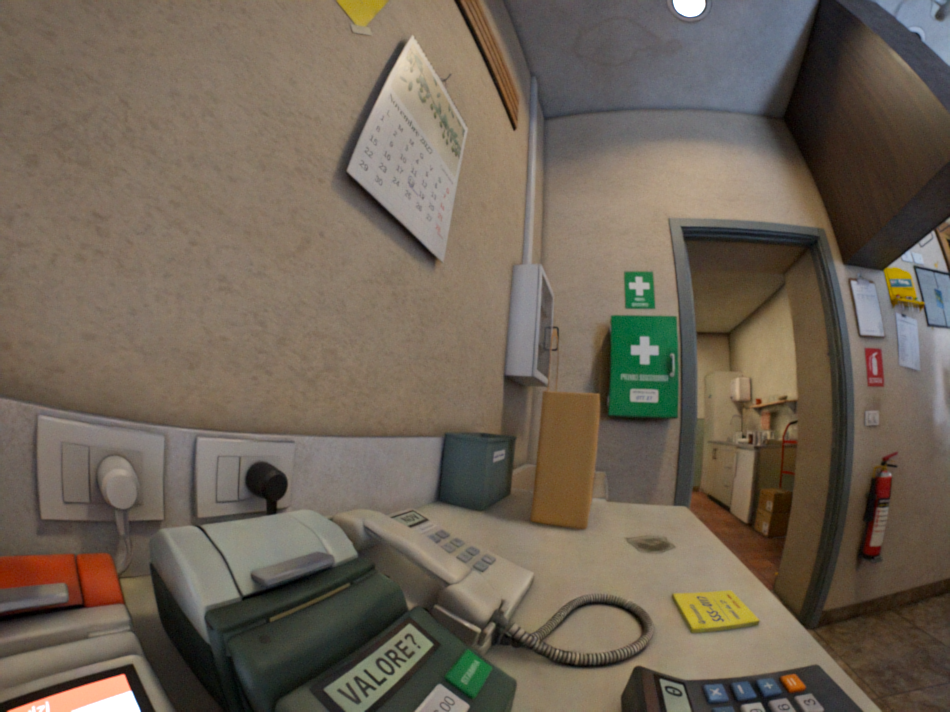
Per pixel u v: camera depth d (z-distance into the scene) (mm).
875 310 889
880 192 606
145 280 179
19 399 68
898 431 733
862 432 856
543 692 144
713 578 285
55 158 71
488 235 940
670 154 1521
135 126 130
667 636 192
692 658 154
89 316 131
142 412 180
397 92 455
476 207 849
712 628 183
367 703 81
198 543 109
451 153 660
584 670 165
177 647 88
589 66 1425
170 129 165
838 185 912
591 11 1057
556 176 1765
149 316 187
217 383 256
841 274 1023
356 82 383
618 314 1473
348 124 388
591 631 217
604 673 158
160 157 166
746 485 2682
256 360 300
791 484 2349
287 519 177
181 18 115
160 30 103
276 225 310
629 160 1611
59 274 100
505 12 1100
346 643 112
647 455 1291
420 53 498
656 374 1229
